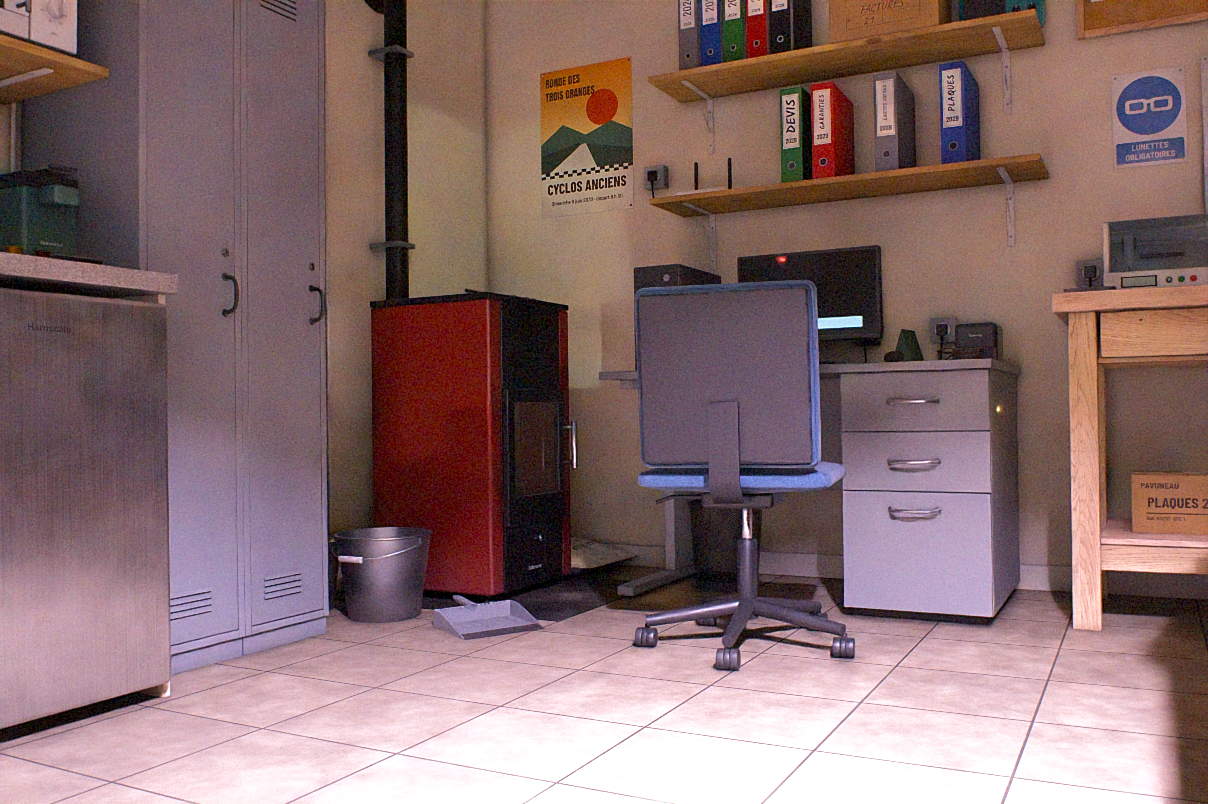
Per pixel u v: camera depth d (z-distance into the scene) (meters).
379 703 2.145
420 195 3.966
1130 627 2.750
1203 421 3.129
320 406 2.837
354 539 2.955
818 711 2.043
